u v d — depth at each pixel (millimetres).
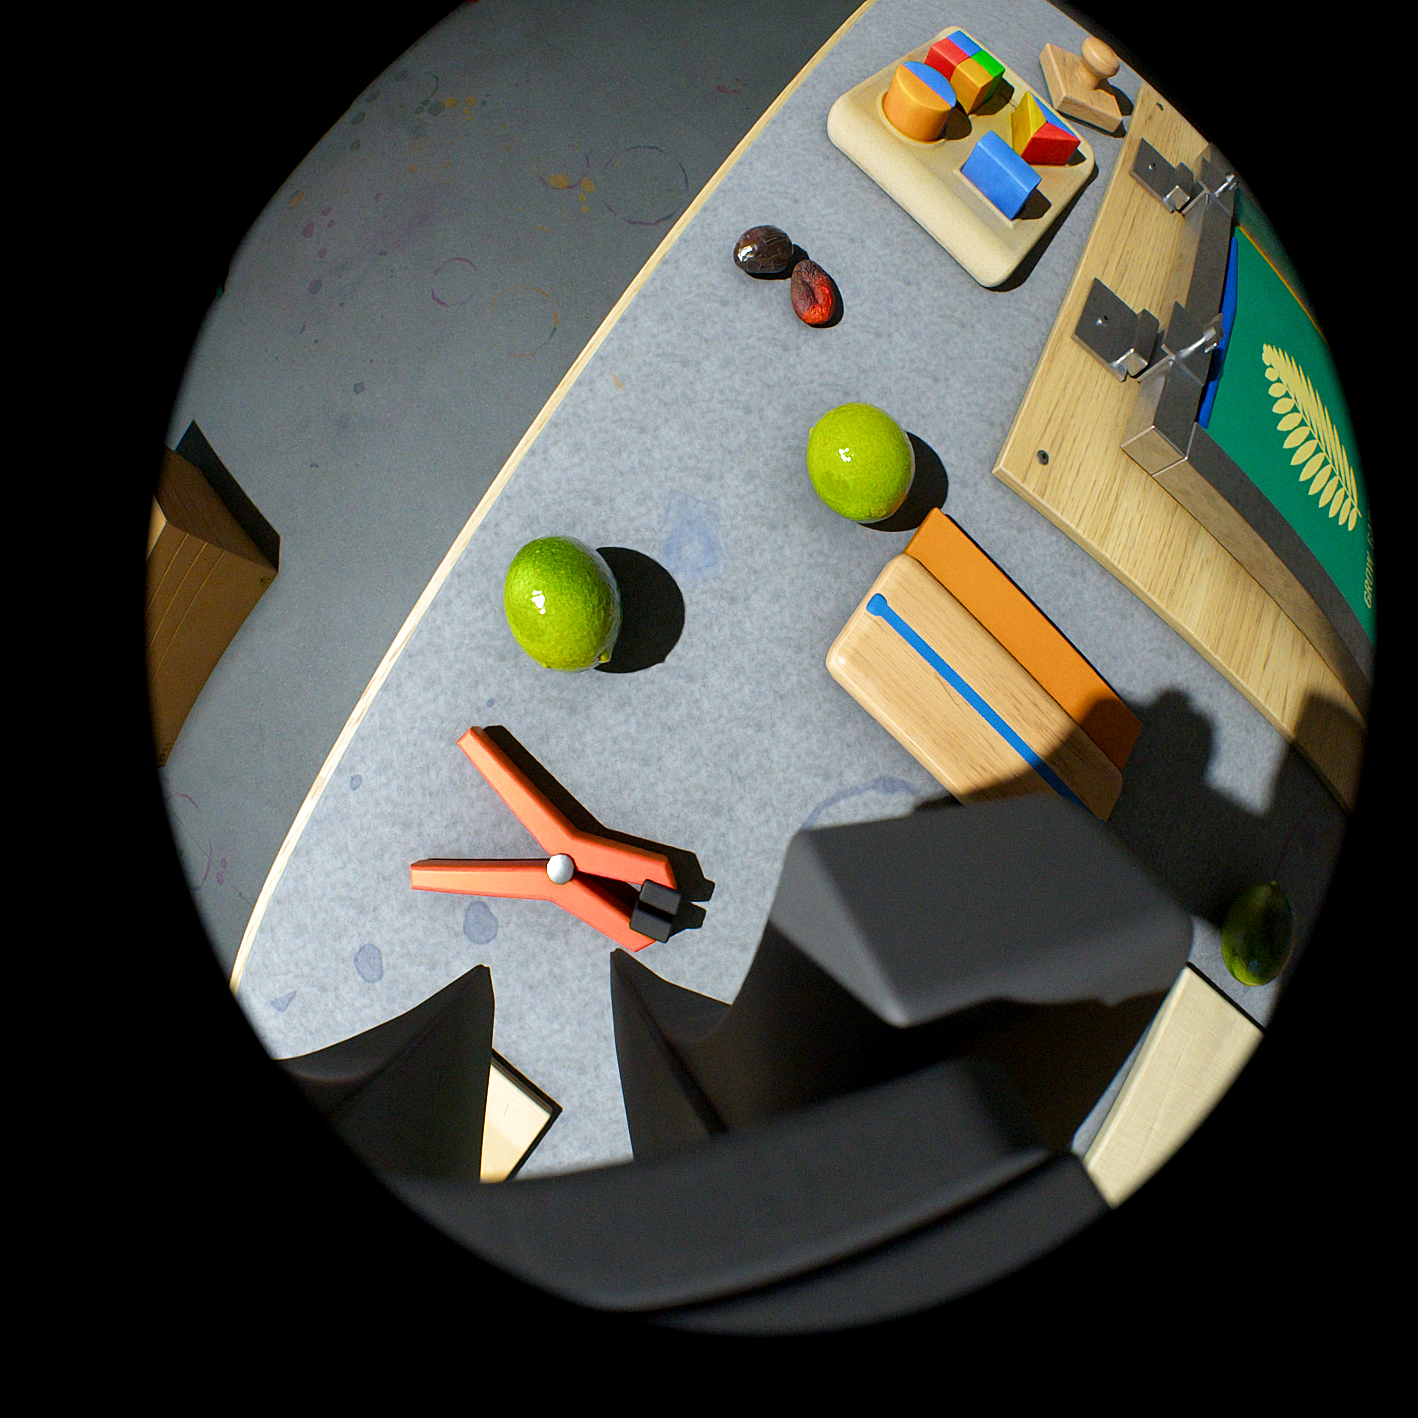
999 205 373
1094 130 437
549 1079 272
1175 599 361
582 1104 272
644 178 1333
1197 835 354
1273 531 343
